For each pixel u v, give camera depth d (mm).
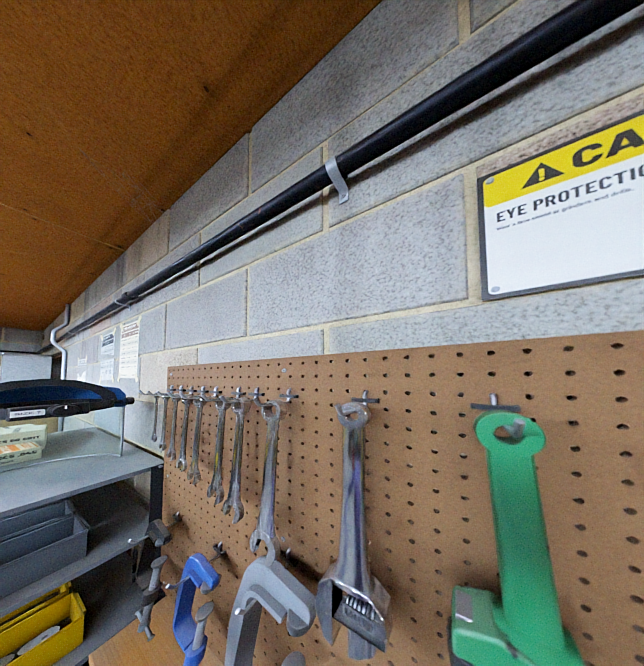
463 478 162
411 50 224
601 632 122
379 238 234
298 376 252
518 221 170
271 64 293
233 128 367
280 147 326
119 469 425
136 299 640
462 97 174
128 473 407
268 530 213
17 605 301
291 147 313
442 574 166
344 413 160
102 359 810
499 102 181
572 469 131
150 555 367
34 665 329
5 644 351
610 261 143
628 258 139
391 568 186
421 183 214
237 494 249
